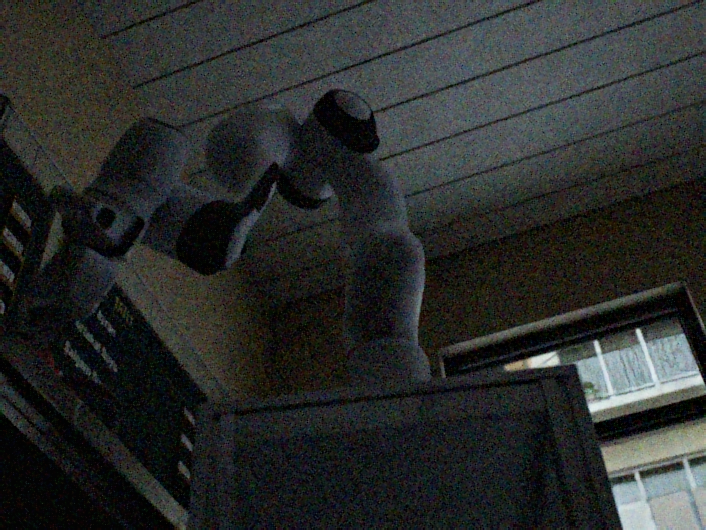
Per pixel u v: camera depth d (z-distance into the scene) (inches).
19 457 40.81
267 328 146.52
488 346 134.11
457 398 36.30
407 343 48.28
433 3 115.92
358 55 120.40
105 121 111.02
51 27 104.49
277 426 36.21
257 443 35.88
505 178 135.77
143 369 100.12
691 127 131.26
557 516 40.75
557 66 123.17
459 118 128.03
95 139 107.03
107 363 93.03
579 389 35.92
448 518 43.19
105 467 42.94
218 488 34.35
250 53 119.35
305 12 115.81
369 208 55.57
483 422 35.75
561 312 130.04
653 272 129.08
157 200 44.68
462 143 130.98
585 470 33.65
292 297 150.29
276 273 146.41
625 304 129.58
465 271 142.06
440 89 124.85
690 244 130.13
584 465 33.80
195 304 121.36
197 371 115.77
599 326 130.01
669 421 117.17
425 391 36.66
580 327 131.06
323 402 36.78
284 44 118.73
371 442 36.24
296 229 140.33
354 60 120.87
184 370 110.15
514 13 117.48
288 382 139.42
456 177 135.14
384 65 121.64
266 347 143.45
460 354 134.99
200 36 117.29
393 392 36.73
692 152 134.34
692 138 132.61
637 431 117.99
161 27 116.14
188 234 45.91
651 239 133.27
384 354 47.35
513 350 132.50
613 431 118.20
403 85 123.89
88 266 39.94
